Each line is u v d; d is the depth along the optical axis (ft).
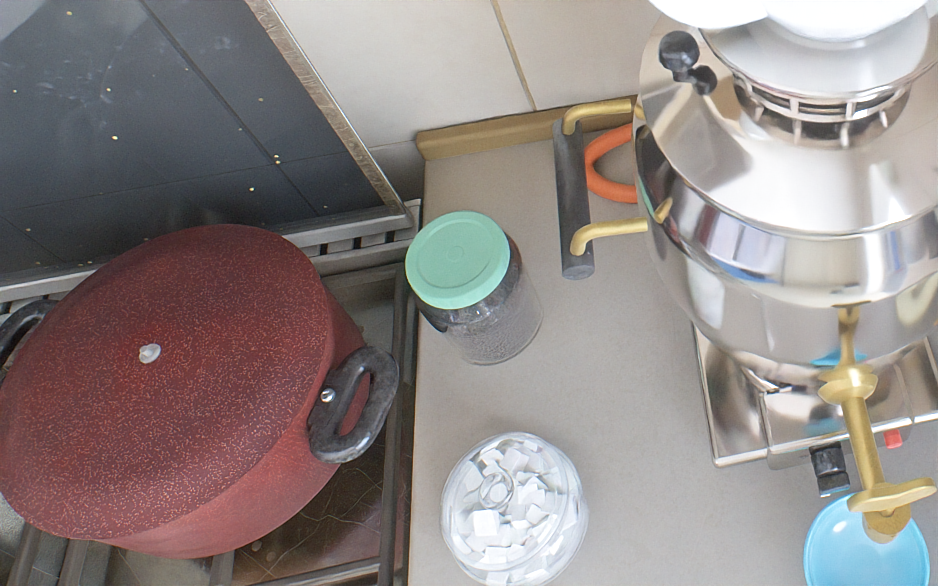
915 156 1.393
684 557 2.182
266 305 2.174
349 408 2.307
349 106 2.733
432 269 2.213
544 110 2.919
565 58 2.764
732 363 2.369
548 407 2.413
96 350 2.096
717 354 2.385
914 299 1.540
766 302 1.503
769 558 2.178
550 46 2.709
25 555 2.259
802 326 1.544
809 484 2.282
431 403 2.425
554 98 2.903
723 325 1.645
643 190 1.598
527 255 2.697
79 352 2.099
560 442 2.356
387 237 2.918
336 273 2.760
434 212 2.795
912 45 1.321
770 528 2.219
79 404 2.021
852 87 1.274
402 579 2.305
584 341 2.527
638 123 1.634
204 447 1.973
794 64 1.302
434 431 2.379
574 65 2.798
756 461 2.318
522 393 2.438
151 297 2.180
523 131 2.884
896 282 1.472
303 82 2.175
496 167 2.895
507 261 2.268
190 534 2.028
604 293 2.616
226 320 2.140
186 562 2.338
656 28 1.616
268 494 2.104
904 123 1.407
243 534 2.153
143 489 1.926
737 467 2.310
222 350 2.094
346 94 2.689
